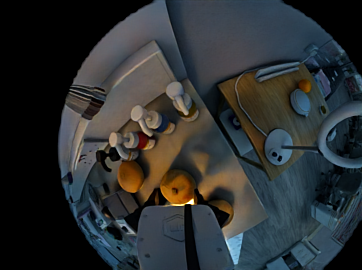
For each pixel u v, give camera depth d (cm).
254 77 40.8
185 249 5.7
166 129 19.9
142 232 6.5
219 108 66.0
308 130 44.6
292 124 43.5
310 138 45.0
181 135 25.3
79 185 13.0
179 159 25.5
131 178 19.2
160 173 25.2
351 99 153.7
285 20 9.0
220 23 11.7
